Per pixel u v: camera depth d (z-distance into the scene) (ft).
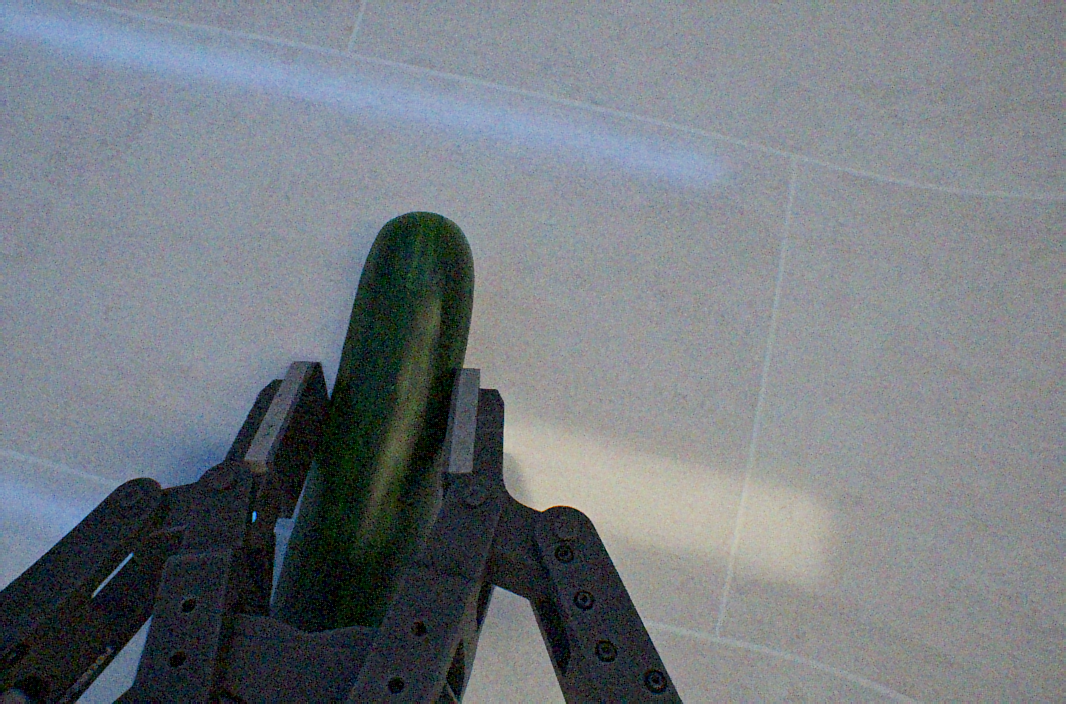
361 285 0.524
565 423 0.588
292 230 0.622
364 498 0.459
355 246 0.619
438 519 0.365
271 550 0.424
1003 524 0.568
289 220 0.624
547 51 0.650
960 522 0.568
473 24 0.656
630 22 0.654
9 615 0.320
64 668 0.339
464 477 0.391
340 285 0.613
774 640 0.553
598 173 0.627
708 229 0.616
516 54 0.650
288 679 0.291
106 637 0.360
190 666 0.278
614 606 0.316
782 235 0.614
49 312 0.613
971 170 0.622
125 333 0.608
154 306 0.612
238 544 0.353
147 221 0.626
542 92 0.642
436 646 0.286
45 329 0.610
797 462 0.579
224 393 0.597
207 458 0.588
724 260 0.611
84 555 0.347
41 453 0.590
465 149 0.633
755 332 0.599
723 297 0.605
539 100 0.641
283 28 0.659
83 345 0.607
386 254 0.506
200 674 0.275
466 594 0.308
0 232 0.627
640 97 0.640
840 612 0.556
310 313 0.609
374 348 0.490
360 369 0.492
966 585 0.560
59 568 0.340
